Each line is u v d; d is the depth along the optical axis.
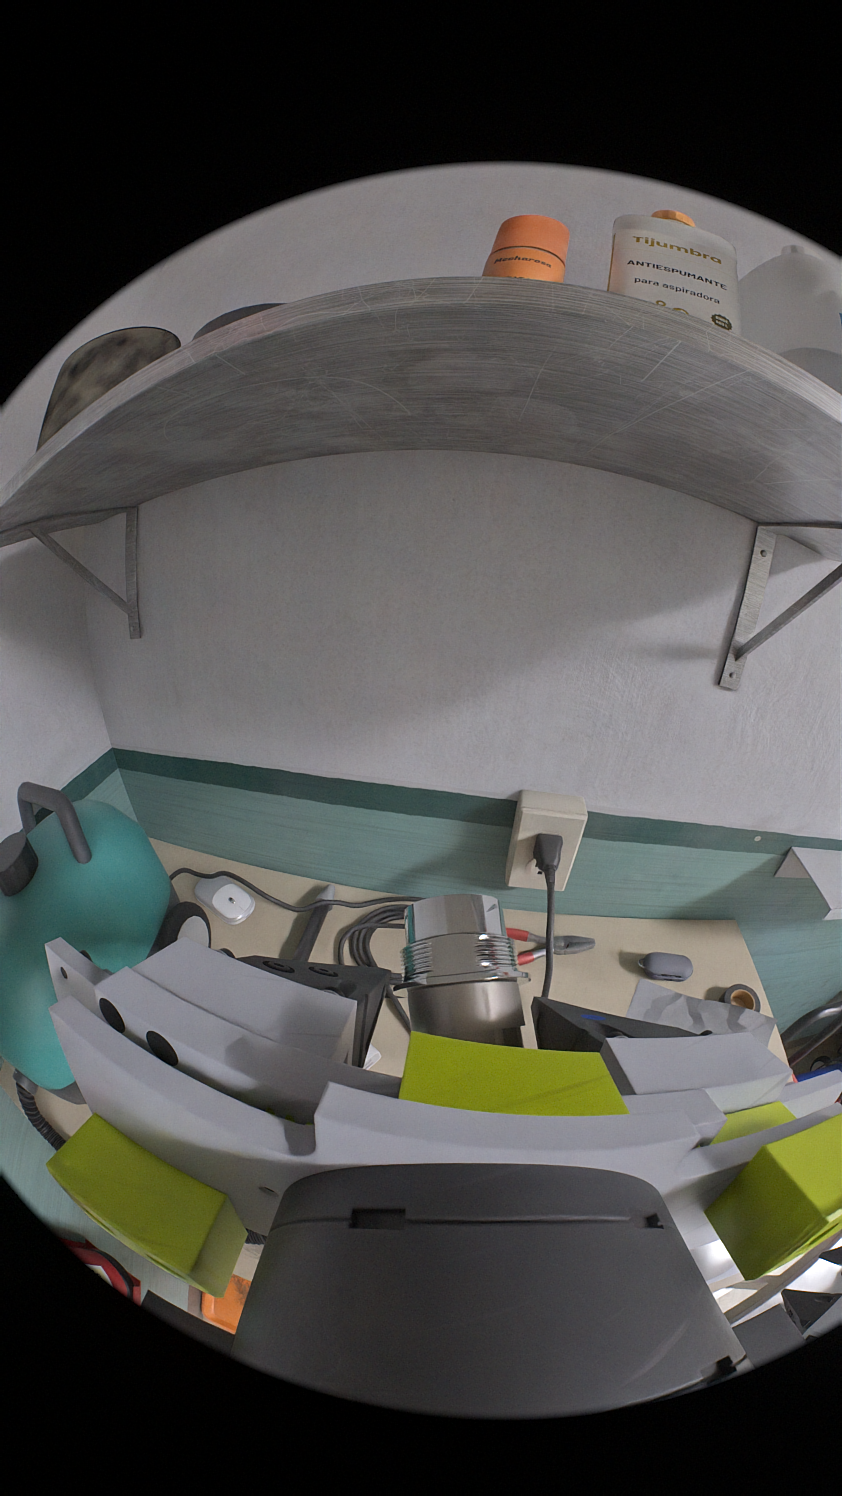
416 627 0.361
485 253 0.110
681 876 0.527
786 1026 0.921
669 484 0.257
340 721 0.416
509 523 0.305
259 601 0.339
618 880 0.531
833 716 0.382
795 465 0.121
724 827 0.478
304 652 0.373
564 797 0.452
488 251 0.107
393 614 0.354
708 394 0.090
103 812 0.291
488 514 0.300
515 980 0.121
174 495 0.253
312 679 0.390
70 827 0.217
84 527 0.237
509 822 0.482
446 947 0.117
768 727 0.399
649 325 0.057
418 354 0.092
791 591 0.311
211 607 0.337
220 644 0.362
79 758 0.362
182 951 0.059
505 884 0.539
